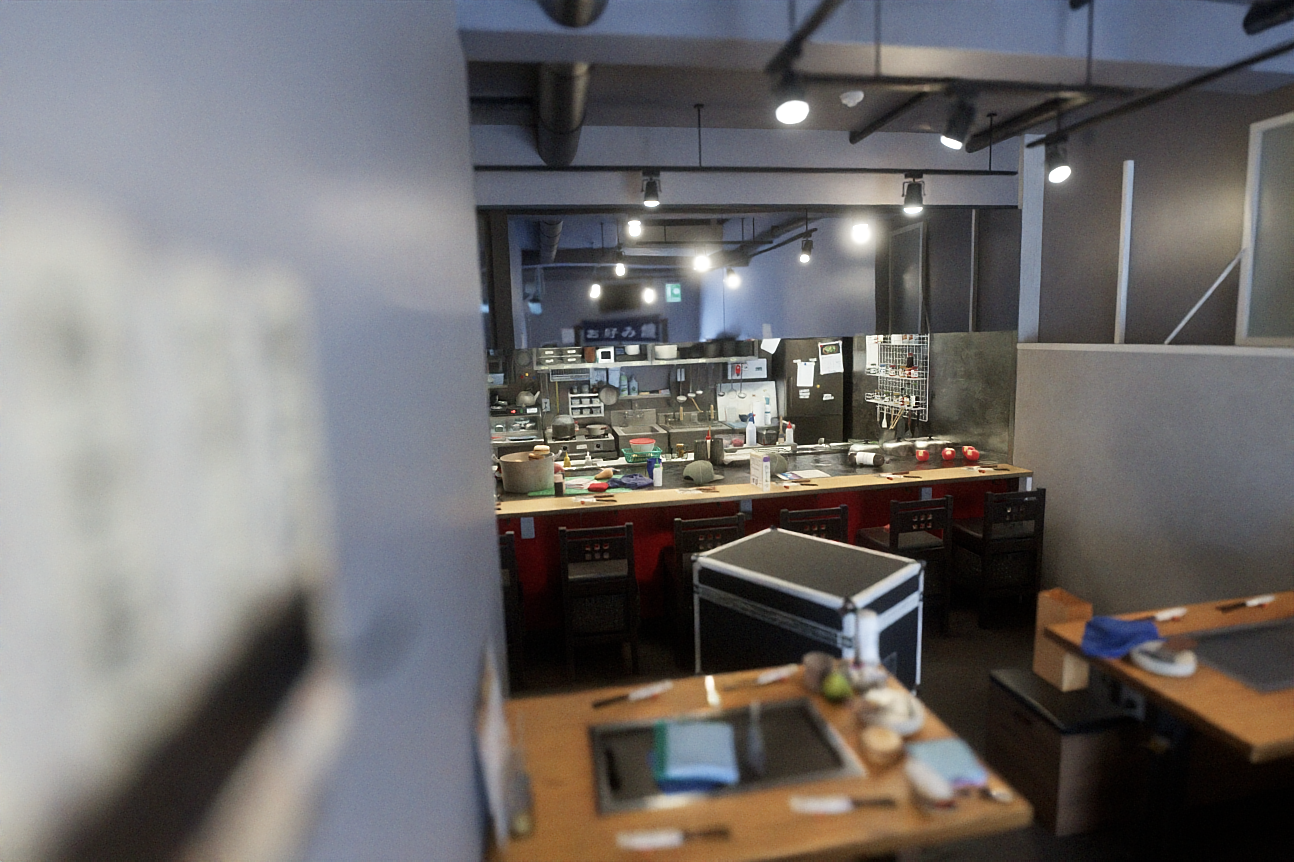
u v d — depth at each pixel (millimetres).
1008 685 2375
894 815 1395
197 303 345
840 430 6623
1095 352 3378
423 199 1104
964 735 2760
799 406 6514
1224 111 2772
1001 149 3799
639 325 3540
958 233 3780
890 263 3734
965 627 3752
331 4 621
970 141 3712
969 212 3774
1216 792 2275
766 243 3597
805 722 1770
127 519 276
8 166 222
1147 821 1980
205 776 296
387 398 771
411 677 806
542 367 5971
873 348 6016
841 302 3715
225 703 319
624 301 3509
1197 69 2245
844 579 2626
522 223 3368
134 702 272
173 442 315
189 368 334
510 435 5932
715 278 3575
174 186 331
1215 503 2790
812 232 3632
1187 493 2917
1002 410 4353
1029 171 3804
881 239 3706
